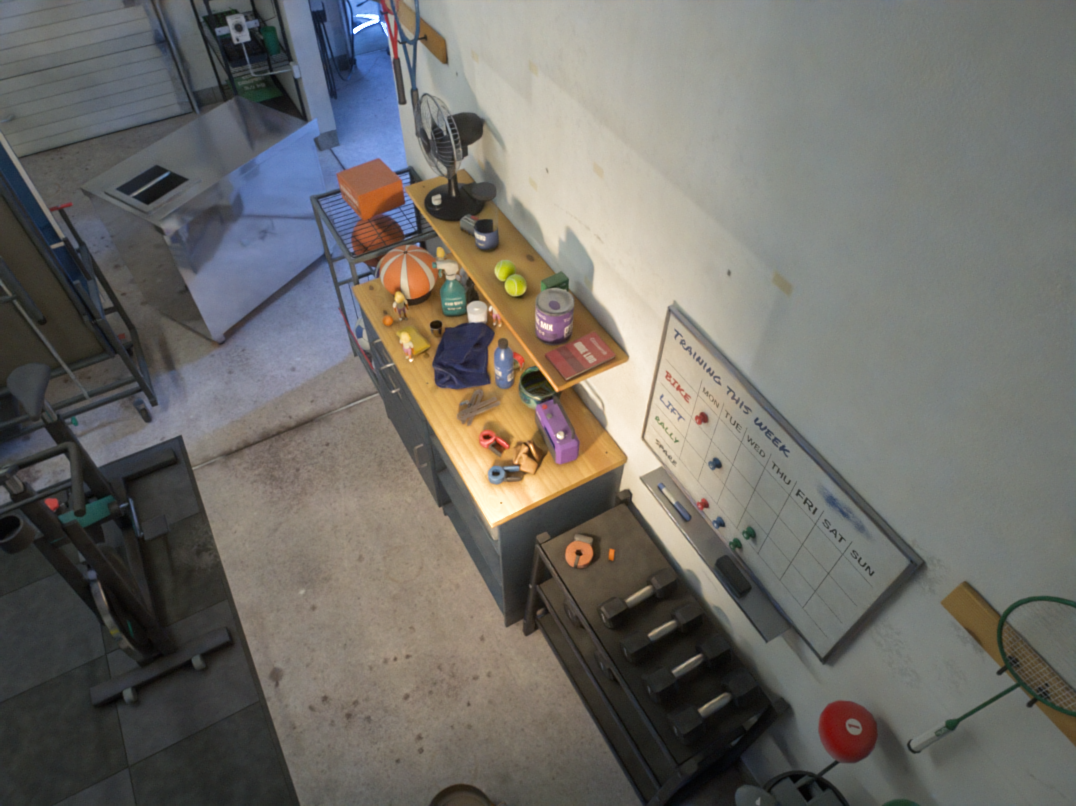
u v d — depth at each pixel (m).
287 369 3.763
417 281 2.655
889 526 1.360
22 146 4.953
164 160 3.476
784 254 1.329
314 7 5.346
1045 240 0.897
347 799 2.502
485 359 2.596
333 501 3.263
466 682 2.761
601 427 2.411
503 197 2.418
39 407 2.548
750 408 1.590
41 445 3.446
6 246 2.695
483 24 2.049
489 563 2.684
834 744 1.553
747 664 2.144
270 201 3.684
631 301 1.915
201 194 3.245
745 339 1.536
